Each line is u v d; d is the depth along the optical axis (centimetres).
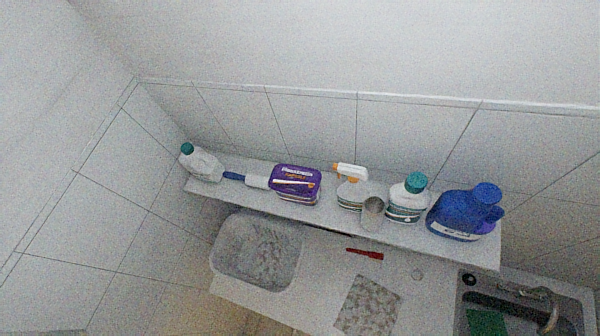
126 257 102.6
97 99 81.7
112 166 89.9
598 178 62.3
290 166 96.1
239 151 115.8
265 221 147.4
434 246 83.4
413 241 85.5
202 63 73.7
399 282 139.8
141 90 94.5
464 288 131.3
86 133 80.7
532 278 126.5
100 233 90.7
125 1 63.3
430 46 48.7
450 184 84.6
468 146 67.2
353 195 83.7
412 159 79.7
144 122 98.2
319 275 151.3
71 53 73.0
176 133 114.1
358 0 45.8
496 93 52.6
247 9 54.4
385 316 133.9
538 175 68.0
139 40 74.0
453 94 56.0
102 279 94.8
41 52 66.9
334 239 158.1
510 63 46.7
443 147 70.5
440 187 88.1
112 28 73.3
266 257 161.9
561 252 99.9
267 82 71.8
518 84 49.5
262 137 98.1
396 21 46.8
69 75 73.6
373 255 142.6
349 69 59.2
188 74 80.3
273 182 94.9
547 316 124.3
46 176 73.2
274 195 105.7
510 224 94.2
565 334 119.8
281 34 57.0
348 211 95.3
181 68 78.8
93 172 84.4
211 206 149.6
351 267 148.9
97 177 85.9
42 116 69.7
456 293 131.2
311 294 148.0
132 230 102.7
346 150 87.2
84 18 73.5
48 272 77.9
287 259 159.5
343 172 74.4
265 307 151.1
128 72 89.3
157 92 94.5
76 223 82.6
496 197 61.3
